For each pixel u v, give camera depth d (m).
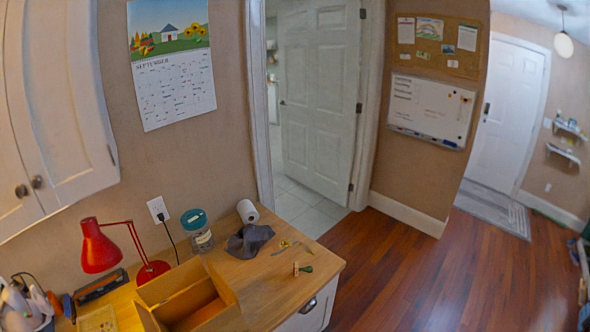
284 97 2.419
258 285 0.723
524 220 1.821
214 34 0.704
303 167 2.597
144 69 0.573
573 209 1.416
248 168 1.058
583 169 1.219
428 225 1.872
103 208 0.600
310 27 1.803
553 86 1.361
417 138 1.720
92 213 0.568
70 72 0.246
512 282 1.203
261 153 1.064
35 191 0.237
